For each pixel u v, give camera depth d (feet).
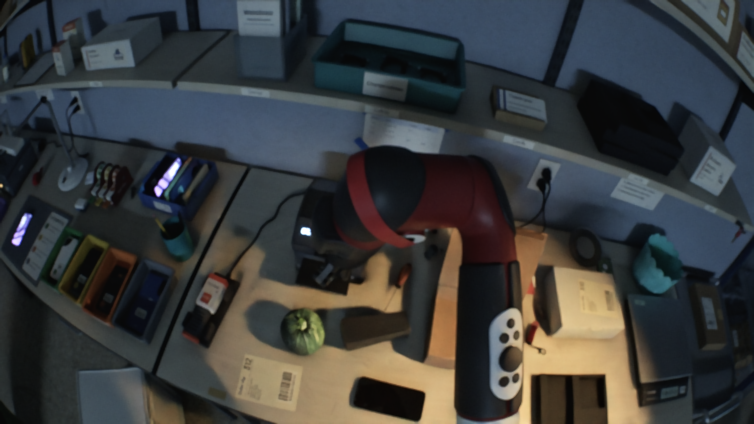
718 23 1.049
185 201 3.087
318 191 3.224
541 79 2.563
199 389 2.209
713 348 2.818
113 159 3.589
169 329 2.489
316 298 2.848
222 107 3.274
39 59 2.529
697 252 3.499
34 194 3.034
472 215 1.335
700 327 3.001
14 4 1.311
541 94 2.376
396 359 2.589
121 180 3.168
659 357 2.498
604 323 2.653
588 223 3.556
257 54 1.970
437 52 2.391
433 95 1.948
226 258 2.972
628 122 1.988
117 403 3.097
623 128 1.827
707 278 3.599
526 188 3.389
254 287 2.835
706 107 2.174
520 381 1.269
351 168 1.211
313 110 3.169
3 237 2.480
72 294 2.396
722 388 2.427
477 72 2.433
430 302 2.935
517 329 1.280
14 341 3.810
